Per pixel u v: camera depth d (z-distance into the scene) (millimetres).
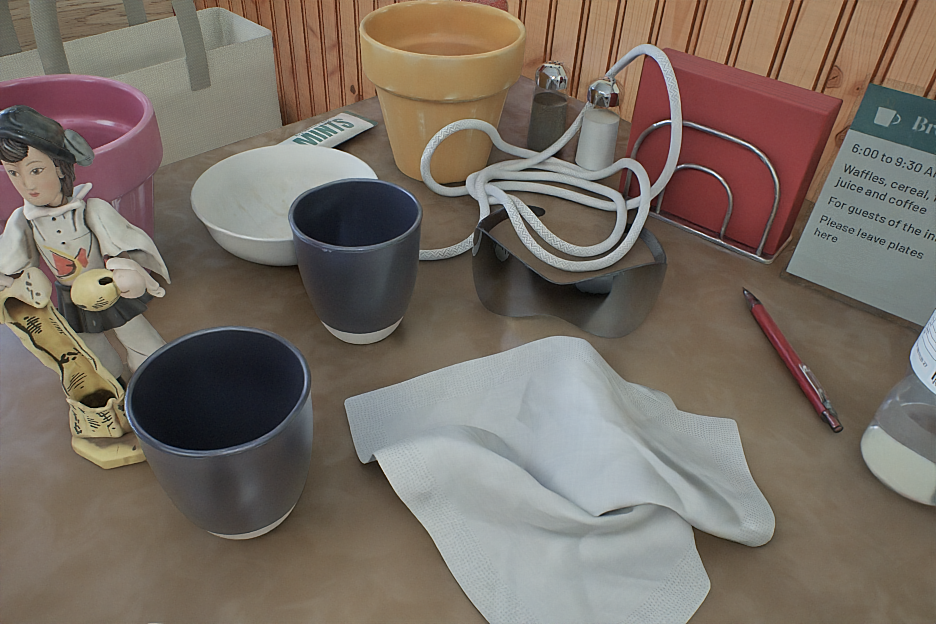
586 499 368
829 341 528
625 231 620
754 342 524
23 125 320
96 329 386
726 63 736
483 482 363
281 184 631
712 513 376
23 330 368
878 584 382
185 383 380
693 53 756
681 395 481
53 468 418
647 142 625
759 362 508
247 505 346
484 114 628
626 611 364
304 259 455
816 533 404
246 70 809
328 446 438
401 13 669
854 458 446
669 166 599
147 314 522
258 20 1291
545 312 509
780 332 518
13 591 361
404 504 408
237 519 353
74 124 542
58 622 350
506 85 613
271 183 628
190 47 746
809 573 385
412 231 449
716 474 416
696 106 581
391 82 597
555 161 701
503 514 372
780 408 476
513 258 497
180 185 657
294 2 1192
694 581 376
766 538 387
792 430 461
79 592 362
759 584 380
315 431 446
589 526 359
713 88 565
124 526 391
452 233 615
